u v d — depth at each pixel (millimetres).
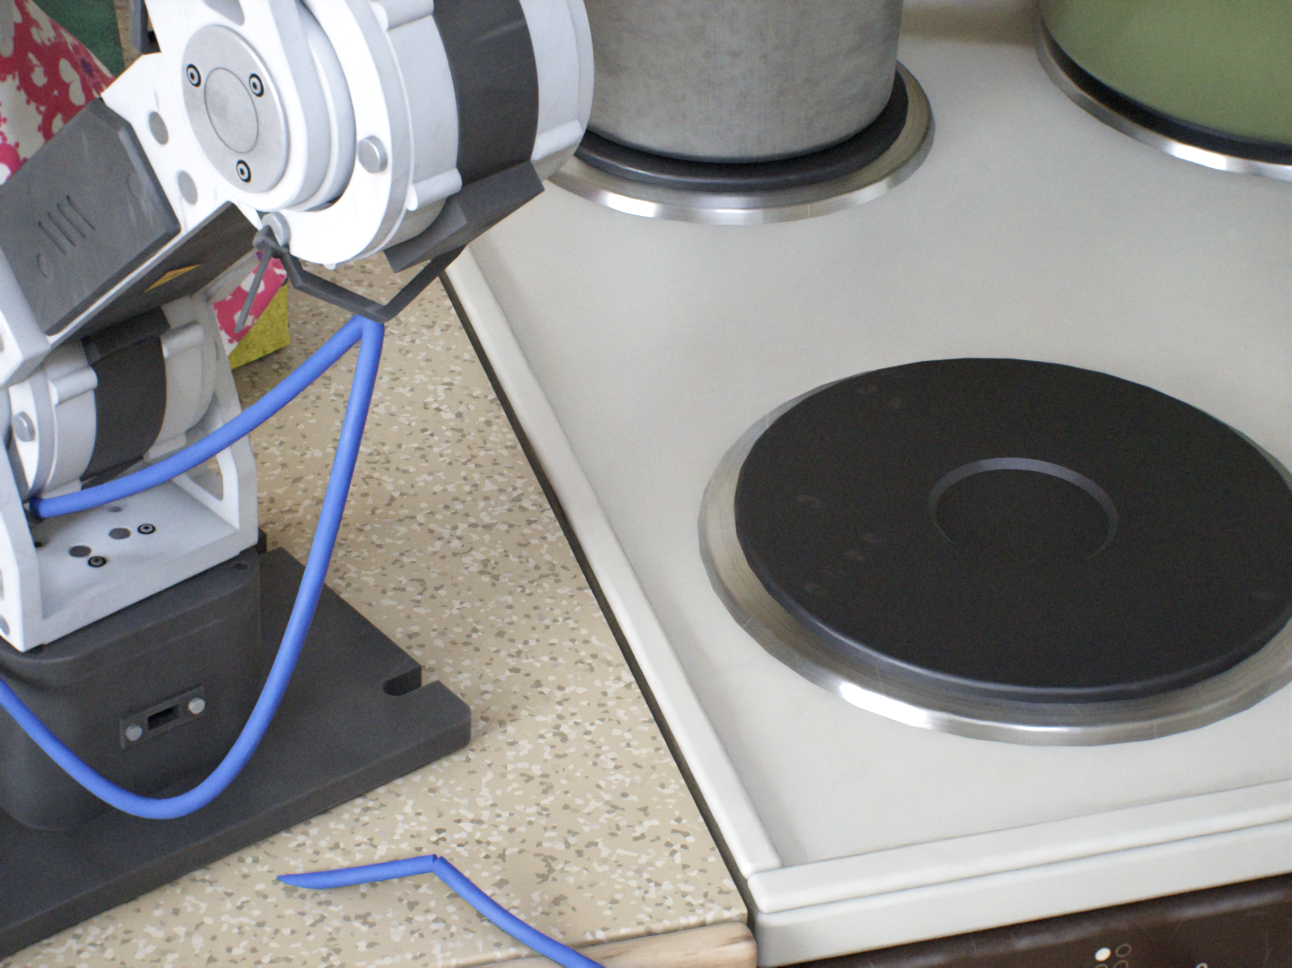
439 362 1159
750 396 1154
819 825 976
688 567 1074
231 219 804
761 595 1053
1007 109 1327
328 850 954
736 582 1059
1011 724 1009
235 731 964
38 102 1096
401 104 716
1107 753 1008
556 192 1260
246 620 947
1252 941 999
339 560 1065
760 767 995
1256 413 1160
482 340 1168
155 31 749
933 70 1351
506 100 733
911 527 1076
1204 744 1013
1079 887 973
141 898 934
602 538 1074
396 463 1110
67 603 914
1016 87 1342
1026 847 962
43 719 919
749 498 1085
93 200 810
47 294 843
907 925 961
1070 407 1136
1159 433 1125
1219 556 1070
